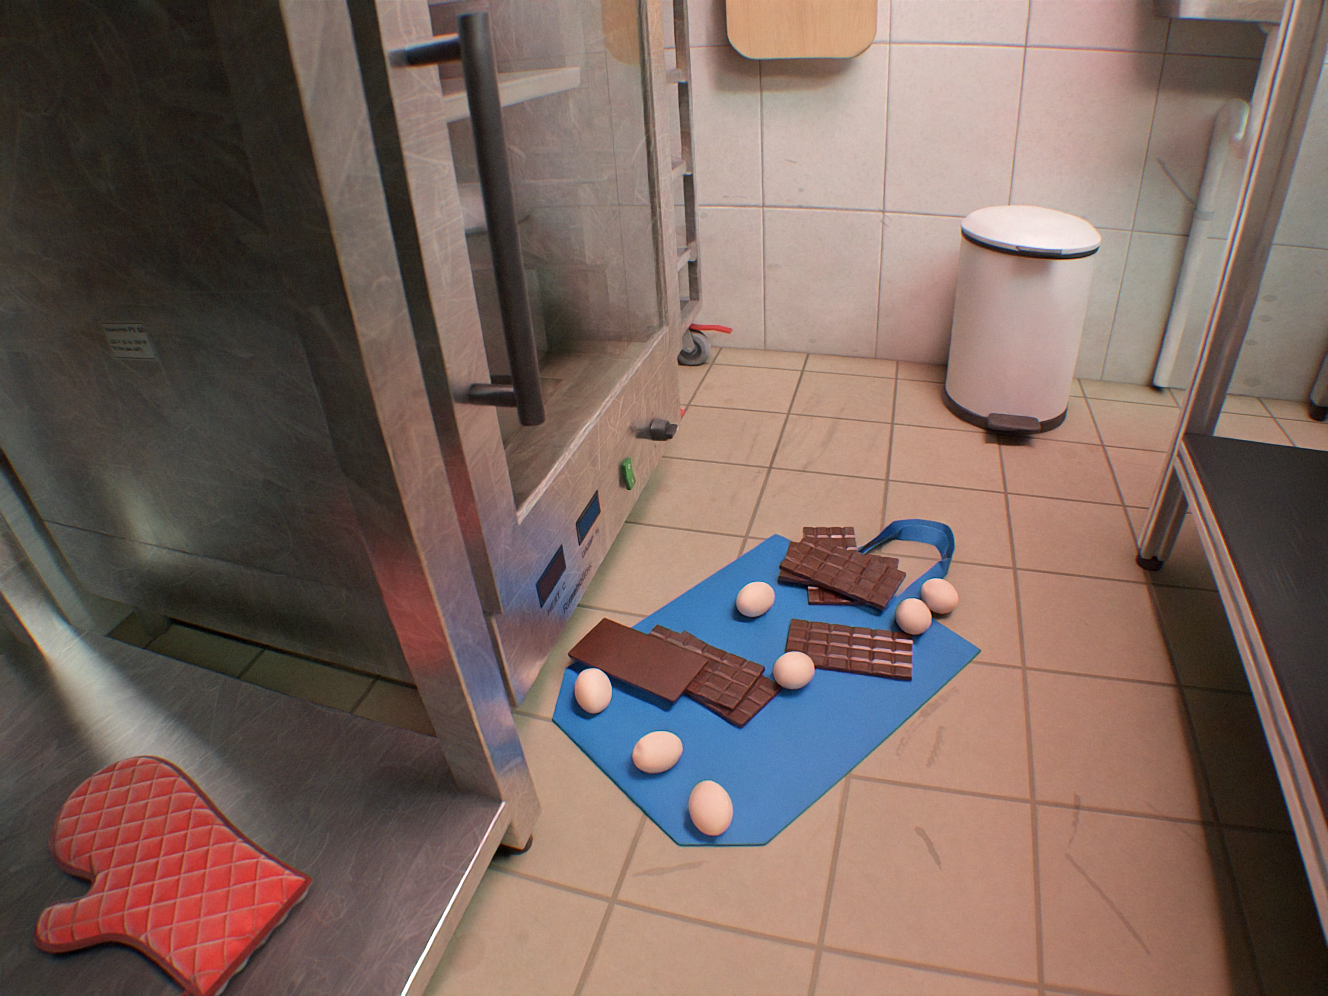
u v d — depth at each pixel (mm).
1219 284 818
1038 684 875
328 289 405
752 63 1402
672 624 1006
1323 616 612
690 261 1556
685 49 1343
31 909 560
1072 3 1179
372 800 663
